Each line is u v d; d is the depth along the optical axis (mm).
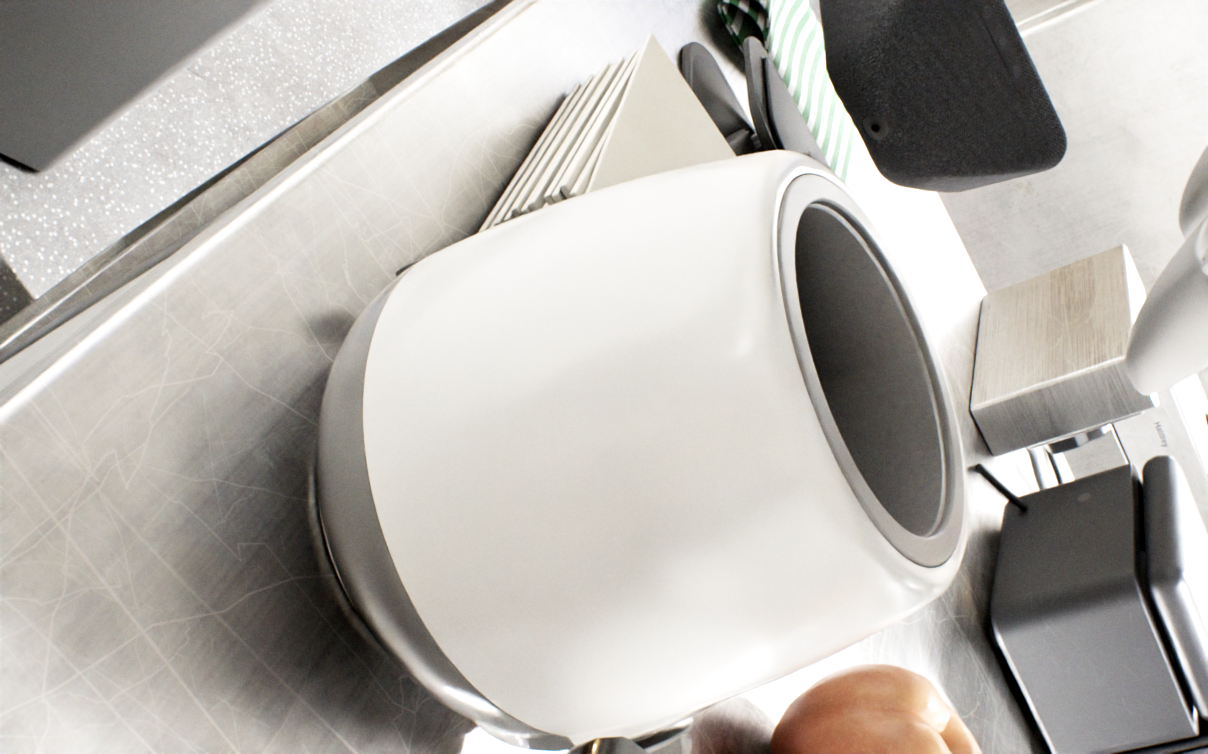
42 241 1309
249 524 289
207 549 277
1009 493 775
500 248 286
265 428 304
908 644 606
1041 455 965
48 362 269
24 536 238
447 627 272
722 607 253
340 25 1893
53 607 239
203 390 291
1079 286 884
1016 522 770
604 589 255
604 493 249
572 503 251
